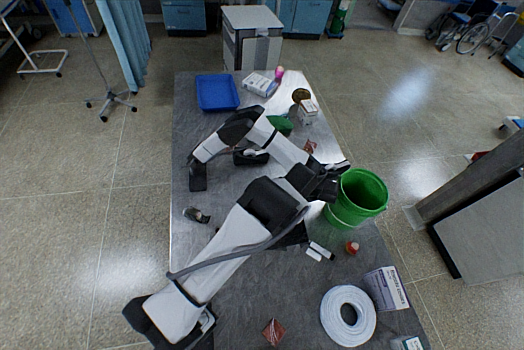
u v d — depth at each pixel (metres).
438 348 1.448
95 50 2.828
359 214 0.745
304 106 1.121
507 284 1.749
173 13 2.909
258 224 0.305
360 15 4.587
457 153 2.560
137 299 0.284
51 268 1.435
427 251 1.835
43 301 1.328
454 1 3.947
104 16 1.515
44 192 1.714
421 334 0.711
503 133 2.922
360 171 0.817
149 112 2.321
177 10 2.890
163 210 1.761
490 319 1.583
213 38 3.307
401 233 1.899
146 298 0.302
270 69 2.016
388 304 0.660
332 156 1.093
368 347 0.676
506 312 1.623
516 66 4.072
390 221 1.951
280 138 0.615
